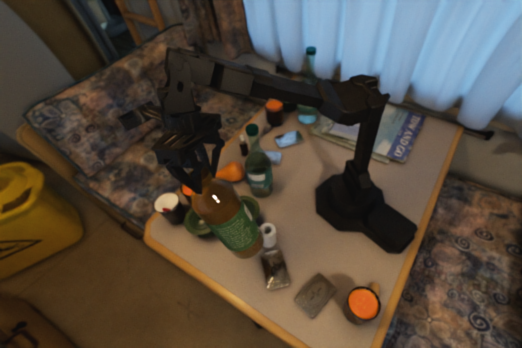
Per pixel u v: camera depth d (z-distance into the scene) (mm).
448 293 952
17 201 1402
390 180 924
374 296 640
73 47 2138
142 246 1565
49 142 1106
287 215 863
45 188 1387
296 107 1146
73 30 2098
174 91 390
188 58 381
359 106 501
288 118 1128
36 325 1233
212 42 1355
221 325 1312
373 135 602
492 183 1192
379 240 793
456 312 920
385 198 885
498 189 1198
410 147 993
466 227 1094
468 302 933
